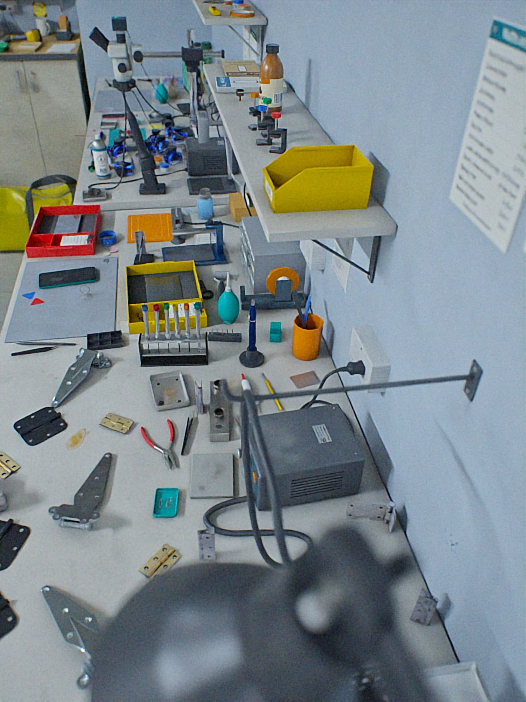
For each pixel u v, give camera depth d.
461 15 0.710
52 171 3.808
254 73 1.658
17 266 3.222
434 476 0.902
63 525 1.024
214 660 0.242
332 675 0.210
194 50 2.425
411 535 1.016
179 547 1.005
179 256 1.768
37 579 0.953
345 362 1.320
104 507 1.066
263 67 1.343
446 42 0.751
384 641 0.178
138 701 0.253
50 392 1.303
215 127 2.519
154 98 3.117
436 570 0.925
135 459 1.157
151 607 0.285
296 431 1.083
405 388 0.986
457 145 0.746
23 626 0.892
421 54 0.822
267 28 1.848
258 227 1.692
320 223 0.953
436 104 0.792
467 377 0.746
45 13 3.774
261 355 1.410
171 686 0.245
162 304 1.544
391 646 0.176
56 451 1.168
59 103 3.558
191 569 0.305
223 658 0.241
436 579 0.928
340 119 1.204
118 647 0.279
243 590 0.264
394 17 0.901
